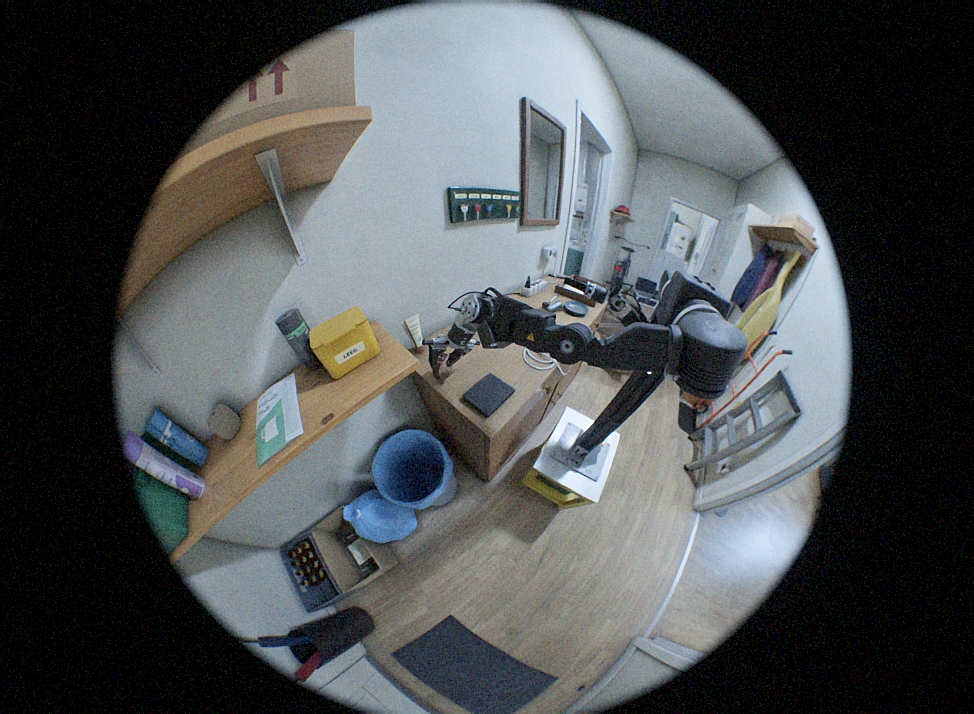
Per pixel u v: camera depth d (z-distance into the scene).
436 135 0.308
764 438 0.361
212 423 0.169
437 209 0.471
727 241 0.911
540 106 0.375
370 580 0.547
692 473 0.863
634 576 0.513
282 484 0.439
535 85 0.281
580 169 2.424
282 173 0.107
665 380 1.554
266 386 0.332
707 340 0.137
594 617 0.393
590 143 1.910
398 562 0.693
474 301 0.383
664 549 0.567
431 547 0.784
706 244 1.830
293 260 0.277
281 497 0.441
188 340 0.124
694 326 0.159
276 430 0.249
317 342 0.293
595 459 0.669
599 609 0.424
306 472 0.522
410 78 0.139
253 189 0.094
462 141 0.361
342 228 0.325
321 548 0.542
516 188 0.615
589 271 1.969
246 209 0.131
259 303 0.255
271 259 0.236
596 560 0.655
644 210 2.159
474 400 0.485
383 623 0.395
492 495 1.013
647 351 0.205
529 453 1.197
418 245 0.501
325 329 0.324
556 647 0.295
